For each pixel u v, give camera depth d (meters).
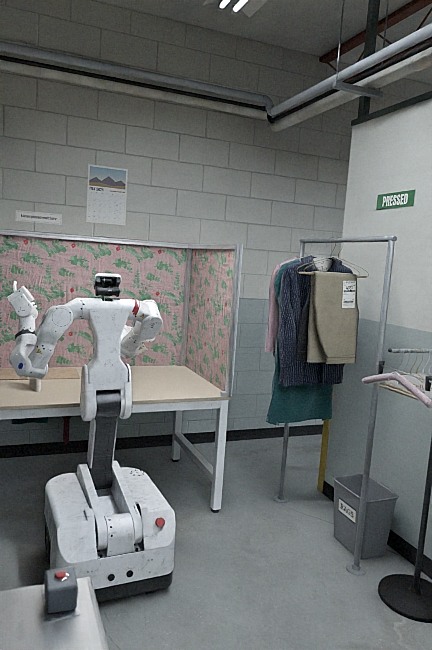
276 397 3.015
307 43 3.904
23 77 3.377
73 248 3.372
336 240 2.766
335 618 2.216
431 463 2.294
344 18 3.476
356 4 3.281
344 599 2.348
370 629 2.162
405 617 2.252
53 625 0.990
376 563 2.657
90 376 2.362
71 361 3.470
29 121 3.427
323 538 2.869
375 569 2.602
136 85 3.434
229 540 2.784
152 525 2.256
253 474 3.679
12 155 3.418
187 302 3.697
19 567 2.422
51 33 3.402
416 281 2.681
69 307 2.320
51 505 2.288
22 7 3.318
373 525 2.656
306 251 4.353
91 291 3.455
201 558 2.597
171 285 3.663
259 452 4.118
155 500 2.382
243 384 4.307
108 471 2.541
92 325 2.373
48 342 2.291
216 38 3.814
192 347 3.617
